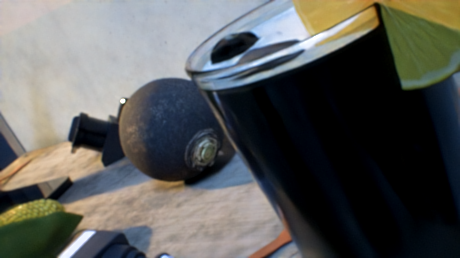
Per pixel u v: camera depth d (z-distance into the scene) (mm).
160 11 601
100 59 682
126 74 676
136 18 621
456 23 139
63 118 778
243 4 550
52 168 701
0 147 2589
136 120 428
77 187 589
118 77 685
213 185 438
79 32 674
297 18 210
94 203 523
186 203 432
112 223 463
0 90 810
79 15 659
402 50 154
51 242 420
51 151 782
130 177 541
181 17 593
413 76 157
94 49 678
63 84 739
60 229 427
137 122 427
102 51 673
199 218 400
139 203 474
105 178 573
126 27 635
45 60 730
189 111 426
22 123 830
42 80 754
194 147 428
